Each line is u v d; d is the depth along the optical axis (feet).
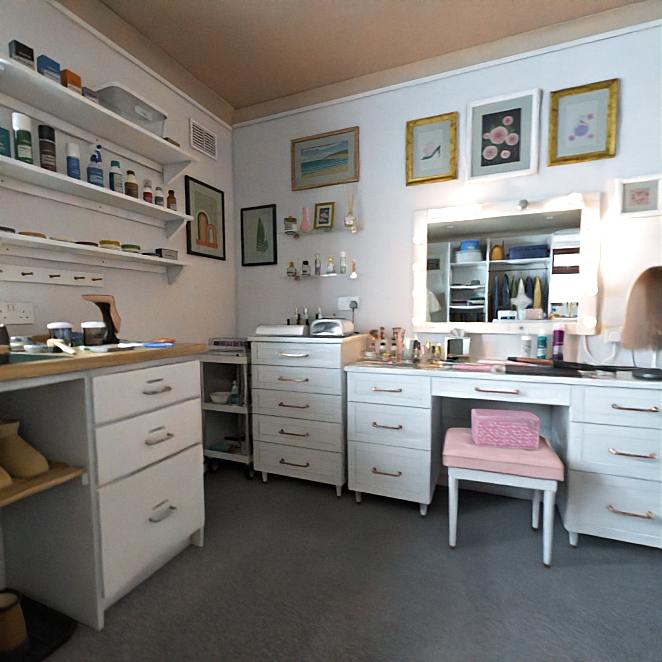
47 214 5.070
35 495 4.263
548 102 6.193
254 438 7.186
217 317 8.306
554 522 5.962
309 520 6.073
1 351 3.091
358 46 6.346
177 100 7.118
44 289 5.056
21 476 3.610
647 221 5.800
